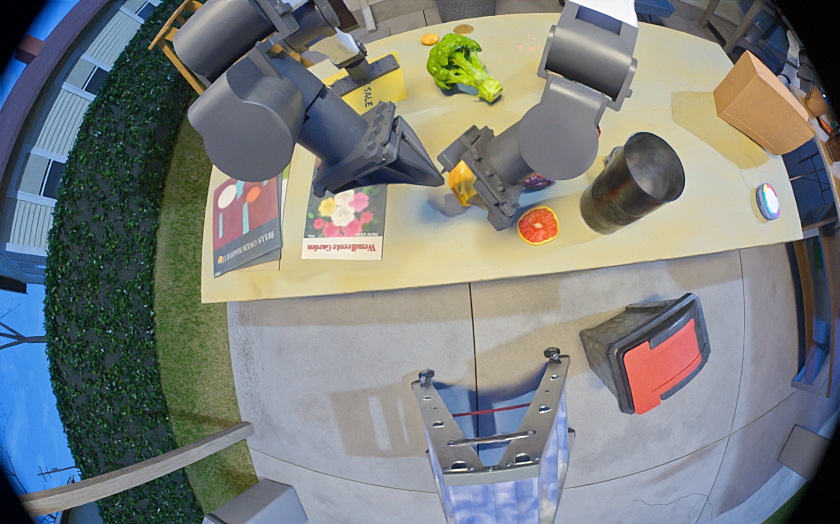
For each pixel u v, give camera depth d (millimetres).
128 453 1292
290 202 611
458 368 1188
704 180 329
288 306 1494
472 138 272
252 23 100
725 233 306
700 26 684
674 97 349
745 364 650
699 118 325
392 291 1313
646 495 764
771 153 218
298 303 1473
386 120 207
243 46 116
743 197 281
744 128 248
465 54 428
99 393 1217
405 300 1290
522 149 162
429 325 1246
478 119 493
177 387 1893
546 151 152
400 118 217
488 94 443
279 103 115
